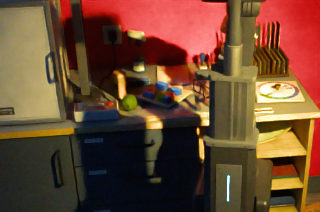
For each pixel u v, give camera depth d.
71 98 2.530
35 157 2.367
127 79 2.674
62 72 2.471
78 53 2.432
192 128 2.404
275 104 2.494
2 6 2.071
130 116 2.394
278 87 2.558
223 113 1.769
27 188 2.438
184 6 2.724
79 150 2.380
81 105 2.352
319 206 3.197
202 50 2.853
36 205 2.489
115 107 2.355
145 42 2.788
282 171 2.732
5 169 2.375
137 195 2.540
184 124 2.377
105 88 2.617
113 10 2.684
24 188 2.436
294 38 2.892
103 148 2.391
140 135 2.385
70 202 2.507
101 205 2.546
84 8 2.660
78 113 2.321
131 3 2.680
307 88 3.052
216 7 2.749
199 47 2.842
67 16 2.667
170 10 2.724
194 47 2.838
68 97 2.538
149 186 2.524
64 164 2.404
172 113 2.418
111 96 2.549
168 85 2.597
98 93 2.554
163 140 2.414
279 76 2.729
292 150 2.587
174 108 2.457
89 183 2.471
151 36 2.777
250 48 1.858
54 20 2.322
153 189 2.536
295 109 2.456
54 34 2.278
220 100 1.747
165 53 2.832
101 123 2.342
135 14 2.709
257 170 2.169
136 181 2.501
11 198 2.452
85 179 2.457
